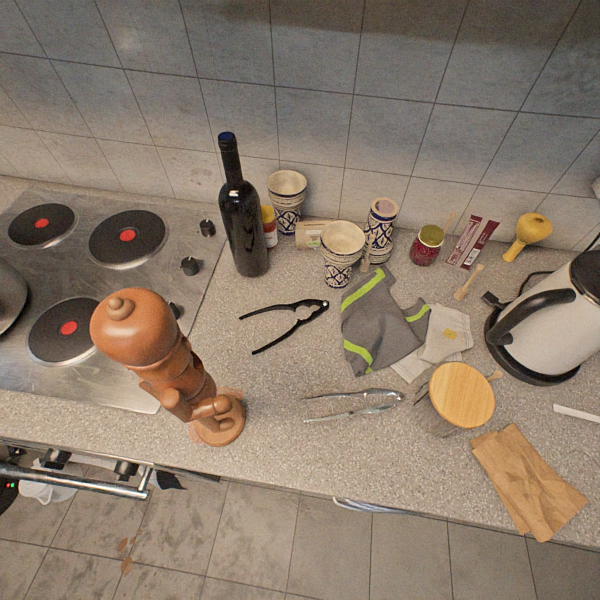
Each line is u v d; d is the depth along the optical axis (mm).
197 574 1142
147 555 1167
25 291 658
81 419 551
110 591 1115
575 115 555
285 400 579
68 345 609
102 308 250
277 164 725
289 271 737
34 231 763
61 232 764
